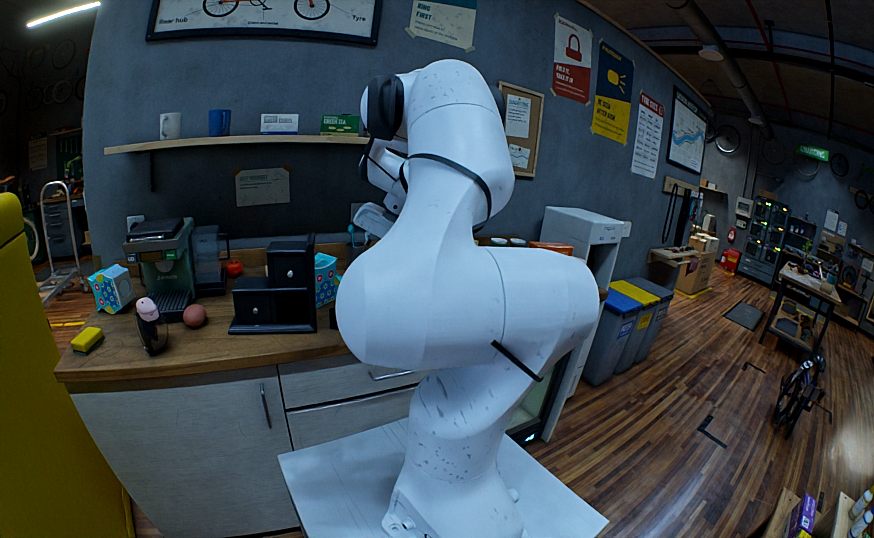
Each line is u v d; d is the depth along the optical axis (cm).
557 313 28.1
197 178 101.1
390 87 41.6
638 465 142.9
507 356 27.9
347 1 100.3
